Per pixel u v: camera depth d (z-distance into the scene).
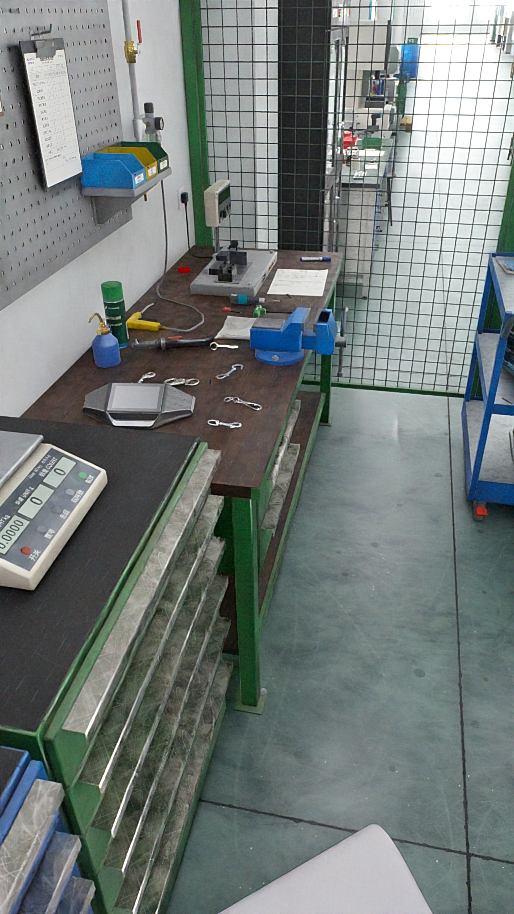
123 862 1.058
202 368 2.013
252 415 1.775
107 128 2.090
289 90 3.350
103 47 2.008
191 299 2.498
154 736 1.241
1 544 1.020
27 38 1.622
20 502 1.095
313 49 3.232
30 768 0.804
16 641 0.950
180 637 1.284
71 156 1.833
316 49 3.229
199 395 1.871
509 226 2.820
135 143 2.173
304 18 3.170
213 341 2.127
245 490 1.520
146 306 2.403
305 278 2.681
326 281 2.651
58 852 0.843
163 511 1.225
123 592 1.047
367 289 4.796
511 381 2.571
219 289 2.511
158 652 1.113
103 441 1.393
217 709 1.647
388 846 1.504
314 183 3.570
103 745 0.964
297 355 2.043
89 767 0.936
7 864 0.717
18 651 0.935
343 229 4.637
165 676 1.208
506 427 2.941
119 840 1.086
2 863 0.718
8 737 0.845
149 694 1.177
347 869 1.463
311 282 2.641
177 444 1.380
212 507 1.426
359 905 1.417
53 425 1.449
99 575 1.060
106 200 2.040
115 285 2.040
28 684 0.889
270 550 2.328
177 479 1.288
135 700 1.027
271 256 2.794
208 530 1.362
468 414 3.039
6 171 1.596
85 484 1.183
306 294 2.529
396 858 1.486
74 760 0.905
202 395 1.871
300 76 3.306
